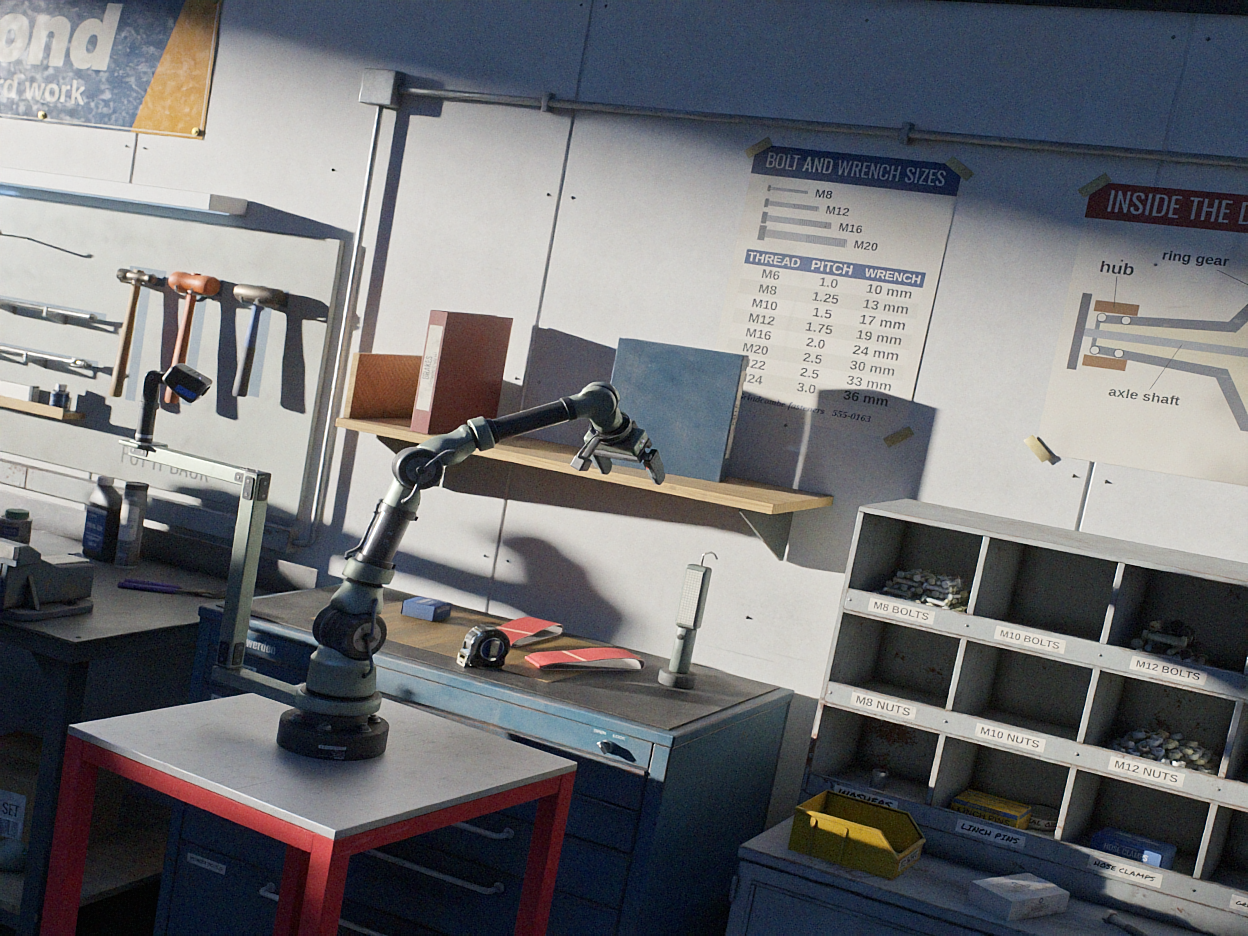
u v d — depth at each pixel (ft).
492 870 9.921
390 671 10.208
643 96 11.337
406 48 12.212
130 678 13.799
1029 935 8.597
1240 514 9.685
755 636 11.155
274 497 12.894
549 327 11.771
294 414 12.762
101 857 12.193
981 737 9.440
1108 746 9.575
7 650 14.452
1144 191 9.839
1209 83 9.644
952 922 8.789
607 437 8.875
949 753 9.703
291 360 12.749
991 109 10.239
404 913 10.244
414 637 10.752
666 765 9.357
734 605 11.215
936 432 10.504
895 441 10.607
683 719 9.652
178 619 11.574
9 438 14.196
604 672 10.526
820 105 10.751
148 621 11.401
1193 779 8.912
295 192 12.751
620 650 10.819
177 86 13.231
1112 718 9.791
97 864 12.053
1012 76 10.169
